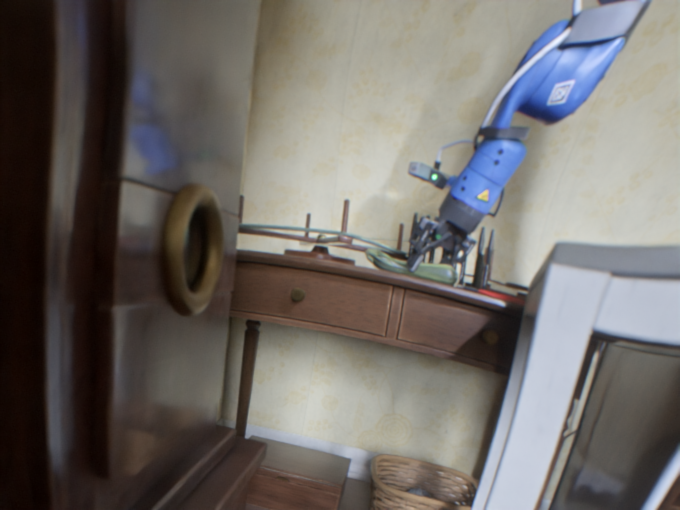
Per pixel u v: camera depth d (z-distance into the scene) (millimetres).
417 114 880
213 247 395
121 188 249
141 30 208
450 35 802
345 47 869
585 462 961
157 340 355
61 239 243
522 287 823
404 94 871
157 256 317
